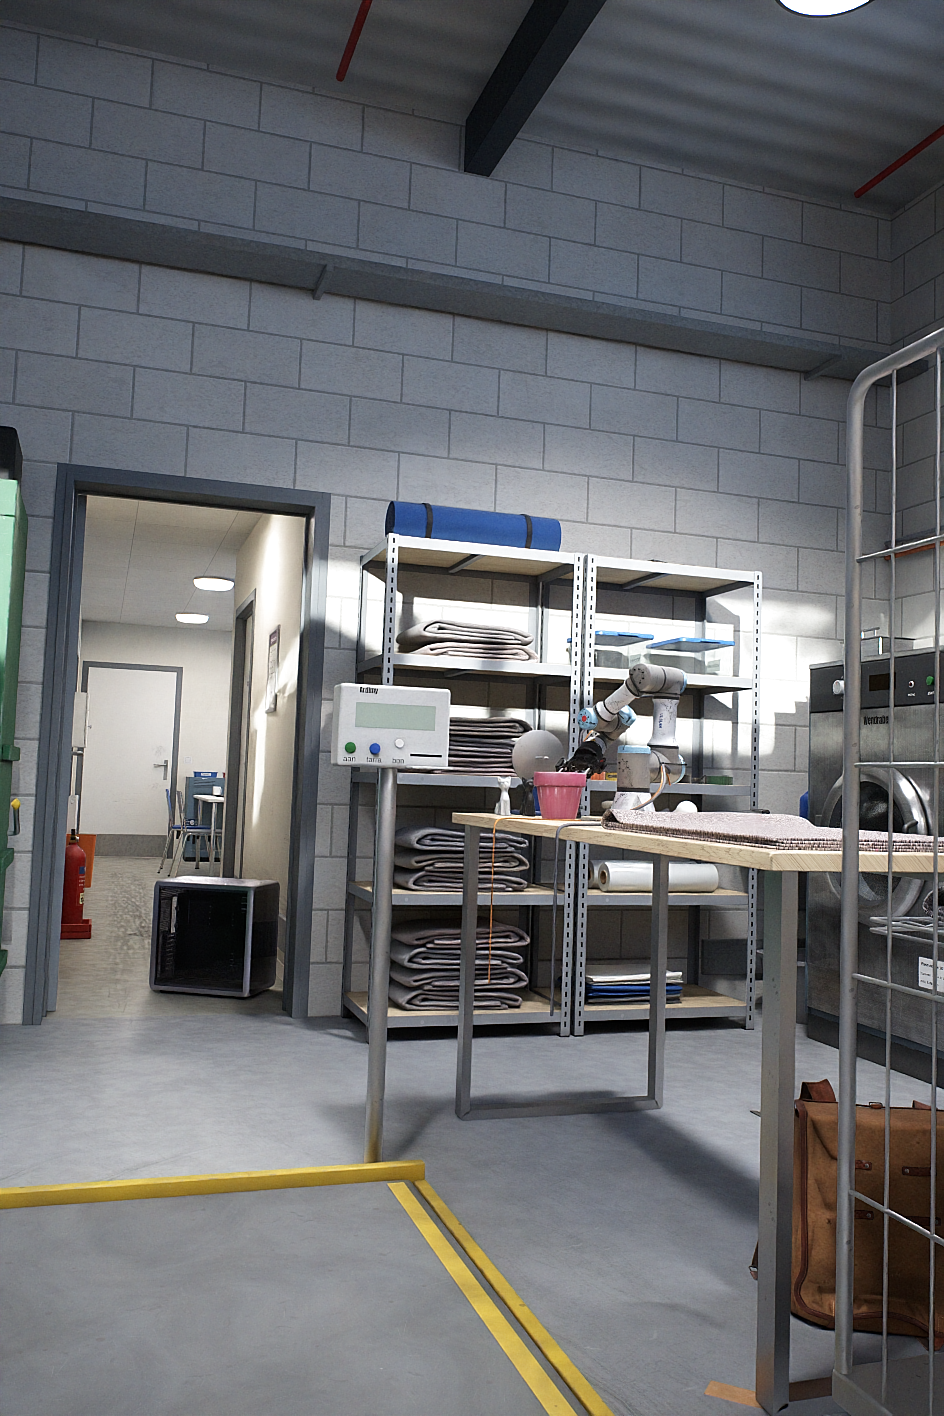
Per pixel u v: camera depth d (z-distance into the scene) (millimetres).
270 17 4421
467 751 4455
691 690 5242
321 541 4749
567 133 5142
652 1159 3002
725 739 5289
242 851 7150
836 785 4372
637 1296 2187
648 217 5325
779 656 5405
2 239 4434
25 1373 1743
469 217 5046
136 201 4601
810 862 1809
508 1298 2069
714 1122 3357
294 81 4826
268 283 4749
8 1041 4031
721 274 5429
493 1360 1836
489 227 5073
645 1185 2803
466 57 4625
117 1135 3040
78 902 6570
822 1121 2125
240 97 4758
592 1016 4469
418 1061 3962
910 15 4276
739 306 5450
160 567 9175
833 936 4411
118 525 7650
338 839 4704
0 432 3918
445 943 4359
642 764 3072
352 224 4877
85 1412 1643
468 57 4625
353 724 2755
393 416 4884
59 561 4424
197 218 4673
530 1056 4093
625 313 4942
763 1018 1847
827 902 4459
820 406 5559
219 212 4703
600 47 4532
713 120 5000
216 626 12749
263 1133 3103
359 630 4779
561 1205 2649
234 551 8406
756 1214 2635
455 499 4948
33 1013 4297
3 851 4043
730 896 4688
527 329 5101
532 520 4656
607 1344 1994
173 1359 1802
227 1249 2228
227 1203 2467
